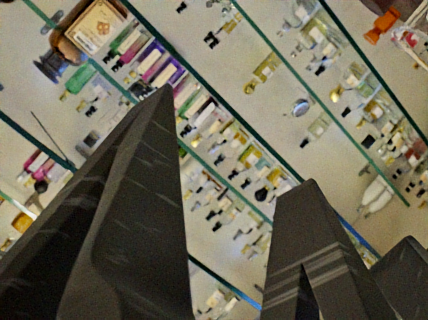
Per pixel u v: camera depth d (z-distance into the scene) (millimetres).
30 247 127
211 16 1904
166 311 101
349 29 2151
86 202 135
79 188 136
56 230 129
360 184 2382
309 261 166
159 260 112
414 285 345
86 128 1823
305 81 2128
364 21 2170
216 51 1944
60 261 128
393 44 2259
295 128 2164
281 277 169
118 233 109
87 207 135
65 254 129
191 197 2052
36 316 122
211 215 2032
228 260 2197
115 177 123
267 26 2001
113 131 152
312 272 165
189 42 1895
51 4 1681
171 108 148
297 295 164
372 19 2184
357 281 158
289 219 176
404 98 2359
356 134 2299
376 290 161
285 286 168
